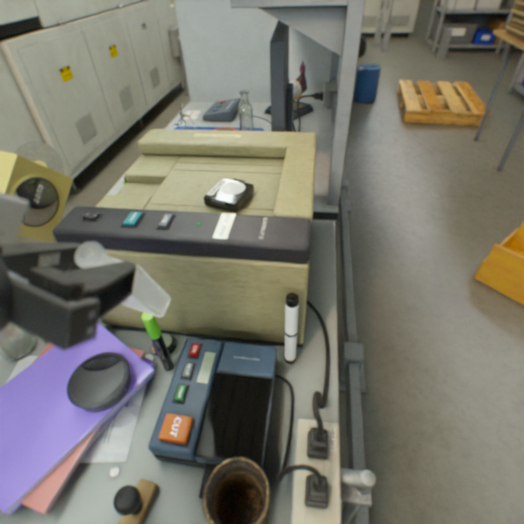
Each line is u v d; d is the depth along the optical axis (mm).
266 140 677
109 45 2867
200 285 509
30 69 2095
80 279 228
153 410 515
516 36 2465
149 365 560
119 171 2999
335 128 772
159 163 688
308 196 519
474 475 1201
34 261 261
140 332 623
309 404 514
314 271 725
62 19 2354
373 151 3125
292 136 687
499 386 1439
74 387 478
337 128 771
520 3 2403
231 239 449
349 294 1616
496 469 1212
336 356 574
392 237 2199
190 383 491
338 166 833
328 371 546
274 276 474
